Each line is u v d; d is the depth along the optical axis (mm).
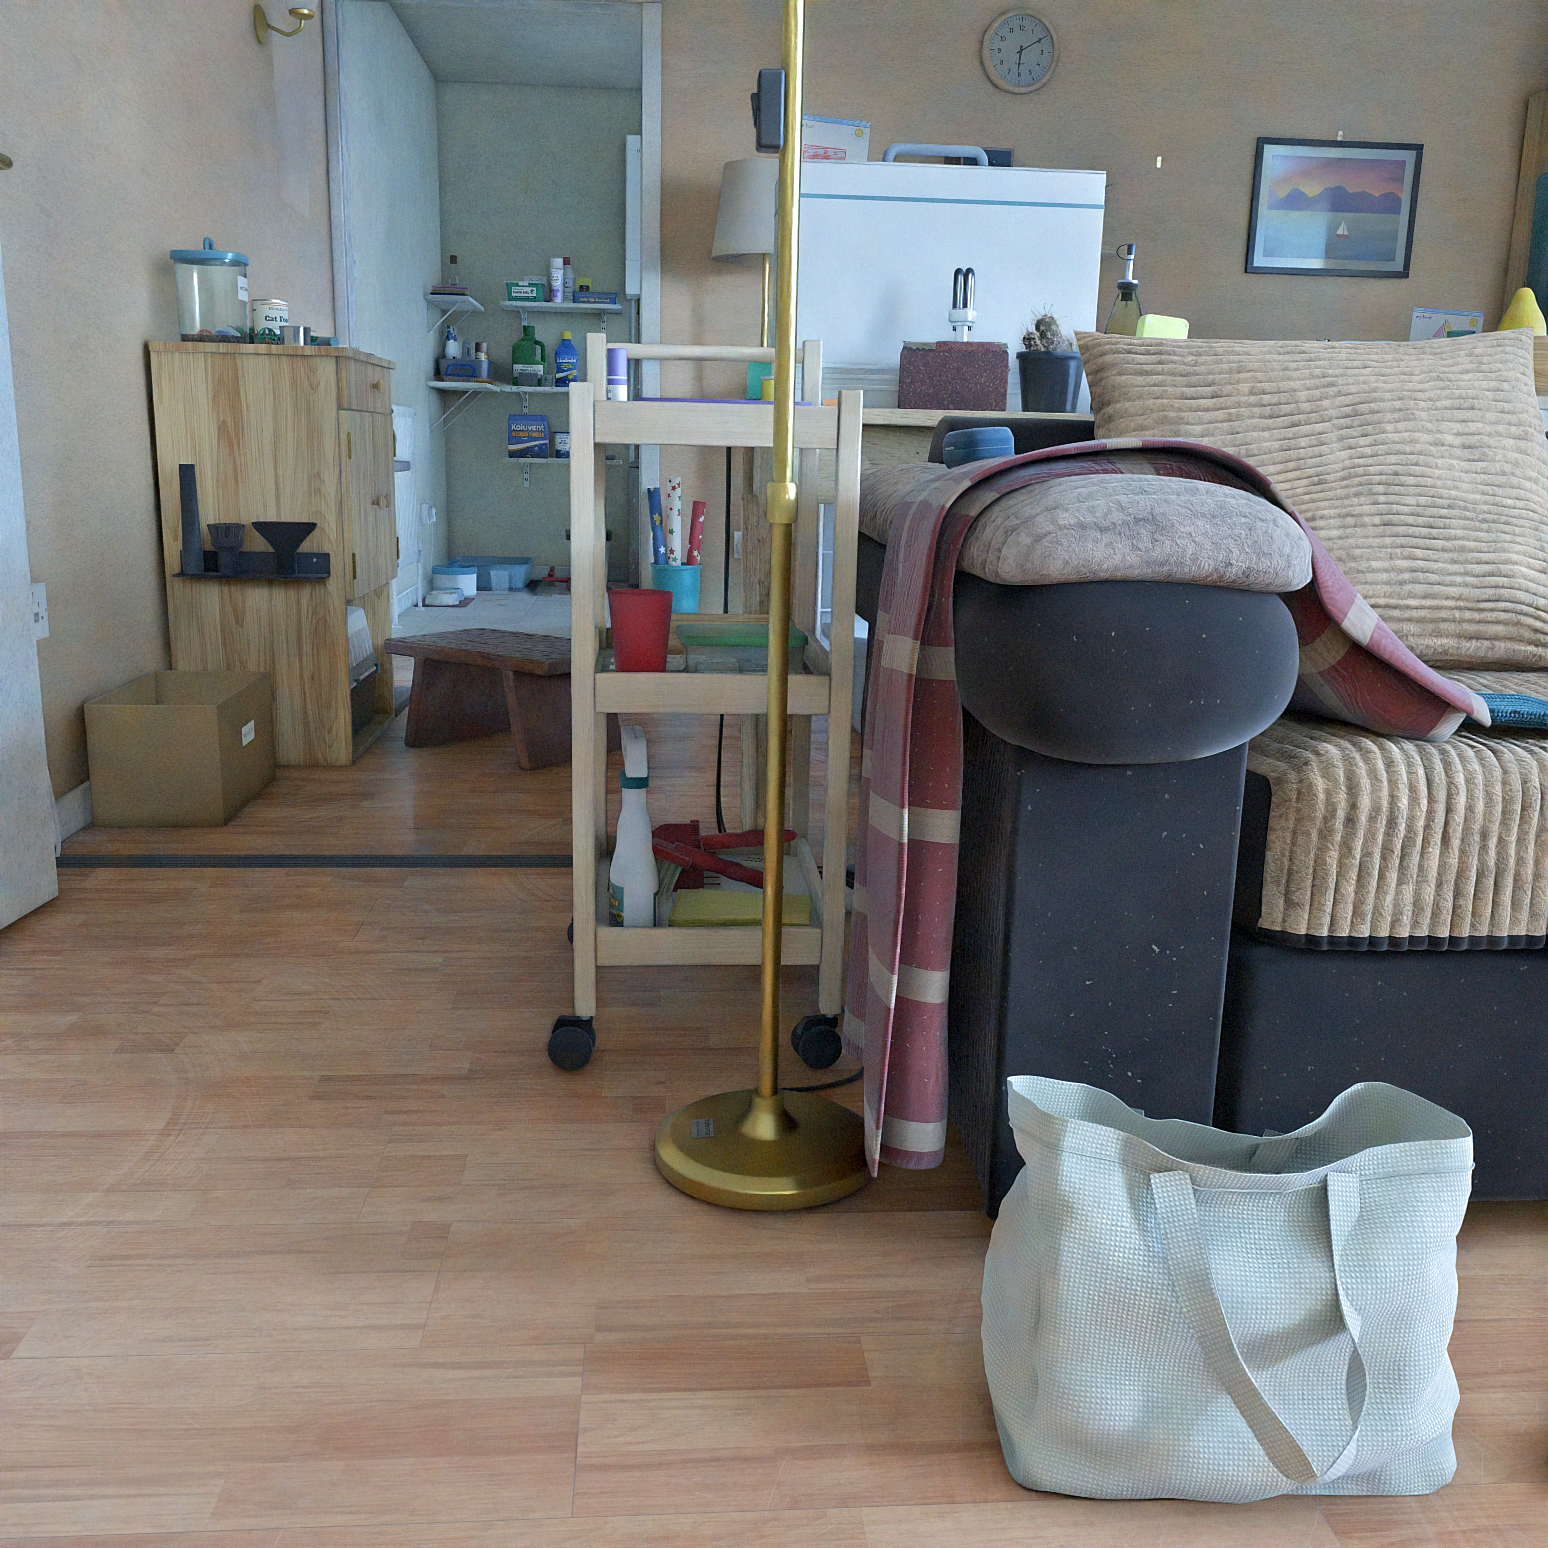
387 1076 1623
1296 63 4765
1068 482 1114
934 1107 1252
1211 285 4900
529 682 3141
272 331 3059
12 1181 1378
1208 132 4791
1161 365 1788
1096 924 1200
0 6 2292
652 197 4683
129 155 2858
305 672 3095
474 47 6239
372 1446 1028
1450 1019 1257
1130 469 1155
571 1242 1296
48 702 2487
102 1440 1028
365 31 5177
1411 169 4856
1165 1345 969
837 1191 1369
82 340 2627
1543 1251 1319
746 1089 1612
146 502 2963
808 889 1880
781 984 1928
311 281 4379
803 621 1960
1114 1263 963
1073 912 1196
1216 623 1100
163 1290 1209
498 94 6886
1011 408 2195
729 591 4999
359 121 5079
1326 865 1204
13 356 2345
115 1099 1551
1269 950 1240
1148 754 1139
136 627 2909
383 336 5548
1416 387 1743
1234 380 1758
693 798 2928
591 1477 1003
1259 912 1236
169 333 3099
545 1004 1841
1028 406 2100
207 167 3357
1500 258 4957
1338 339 4974
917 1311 1204
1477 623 1661
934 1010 1234
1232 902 1209
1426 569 1649
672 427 1509
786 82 1230
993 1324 1052
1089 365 1830
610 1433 1047
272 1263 1252
